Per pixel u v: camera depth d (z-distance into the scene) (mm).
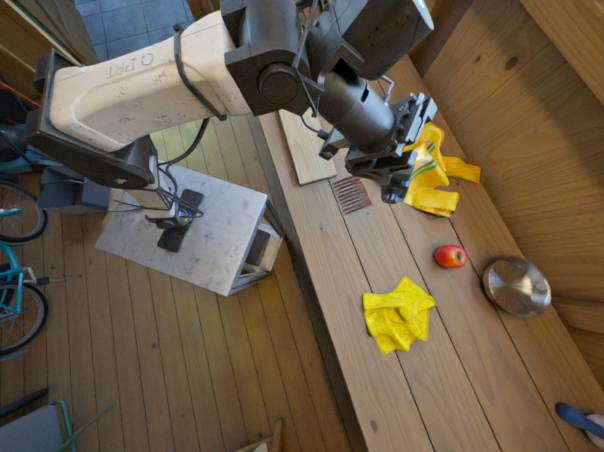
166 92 175
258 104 190
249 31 153
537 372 494
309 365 1276
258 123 1680
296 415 1217
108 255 1450
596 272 462
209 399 1242
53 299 1388
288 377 1263
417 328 501
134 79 169
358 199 600
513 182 563
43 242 1479
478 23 528
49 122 180
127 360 1297
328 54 167
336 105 211
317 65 178
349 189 601
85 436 1210
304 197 604
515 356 502
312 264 559
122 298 1383
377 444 466
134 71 168
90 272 1426
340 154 634
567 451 459
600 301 471
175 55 160
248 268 1281
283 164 629
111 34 1925
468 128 636
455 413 478
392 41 157
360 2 142
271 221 872
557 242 511
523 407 479
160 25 1942
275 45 145
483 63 544
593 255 458
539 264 565
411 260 558
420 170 559
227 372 1274
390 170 262
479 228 575
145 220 620
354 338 516
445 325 520
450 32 599
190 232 610
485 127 588
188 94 178
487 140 594
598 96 361
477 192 599
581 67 369
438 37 638
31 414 961
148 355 1302
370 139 238
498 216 582
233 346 1306
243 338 1316
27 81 1564
